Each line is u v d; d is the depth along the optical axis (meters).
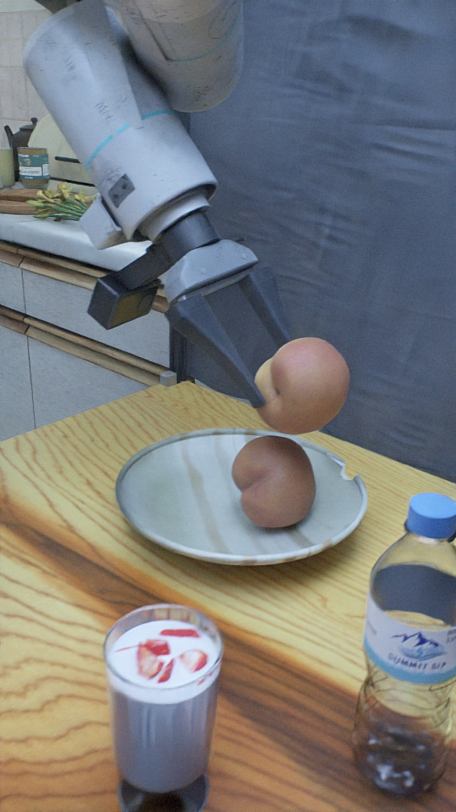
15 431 1.677
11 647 0.557
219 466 0.789
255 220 0.915
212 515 0.728
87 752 0.472
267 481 0.661
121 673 0.395
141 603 0.610
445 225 0.741
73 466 0.824
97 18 0.599
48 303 1.430
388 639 0.402
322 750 0.480
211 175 0.629
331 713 0.509
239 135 0.889
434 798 0.450
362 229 0.813
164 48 0.555
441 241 0.748
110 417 0.949
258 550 0.660
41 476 0.801
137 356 1.306
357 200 0.809
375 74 0.752
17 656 0.549
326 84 0.801
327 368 0.591
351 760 0.473
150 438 0.896
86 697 0.515
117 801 0.441
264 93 0.852
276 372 0.600
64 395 1.489
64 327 1.417
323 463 0.769
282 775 0.461
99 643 0.565
